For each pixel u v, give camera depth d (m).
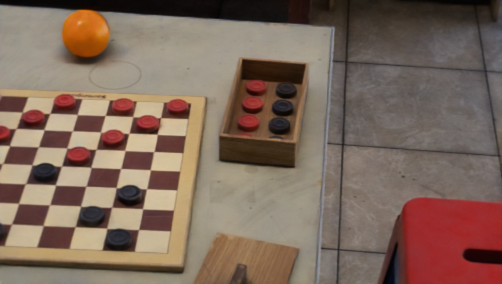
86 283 1.215
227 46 1.645
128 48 1.635
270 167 1.397
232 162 1.405
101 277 1.224
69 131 1.438
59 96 1.491
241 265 1.195
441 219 1.685
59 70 1.581
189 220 1.294
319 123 1.481
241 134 1.432
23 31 1.672
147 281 1.220
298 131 1.398
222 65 1.600
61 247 1.249
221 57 1.618
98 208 1.294
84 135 1.432
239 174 1.384
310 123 1.480
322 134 1.459
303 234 1.290
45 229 1.275
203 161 1.406
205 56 1.620
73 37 1.567
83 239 1.261
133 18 1.711
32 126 1.444
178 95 1.514
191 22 1.703
